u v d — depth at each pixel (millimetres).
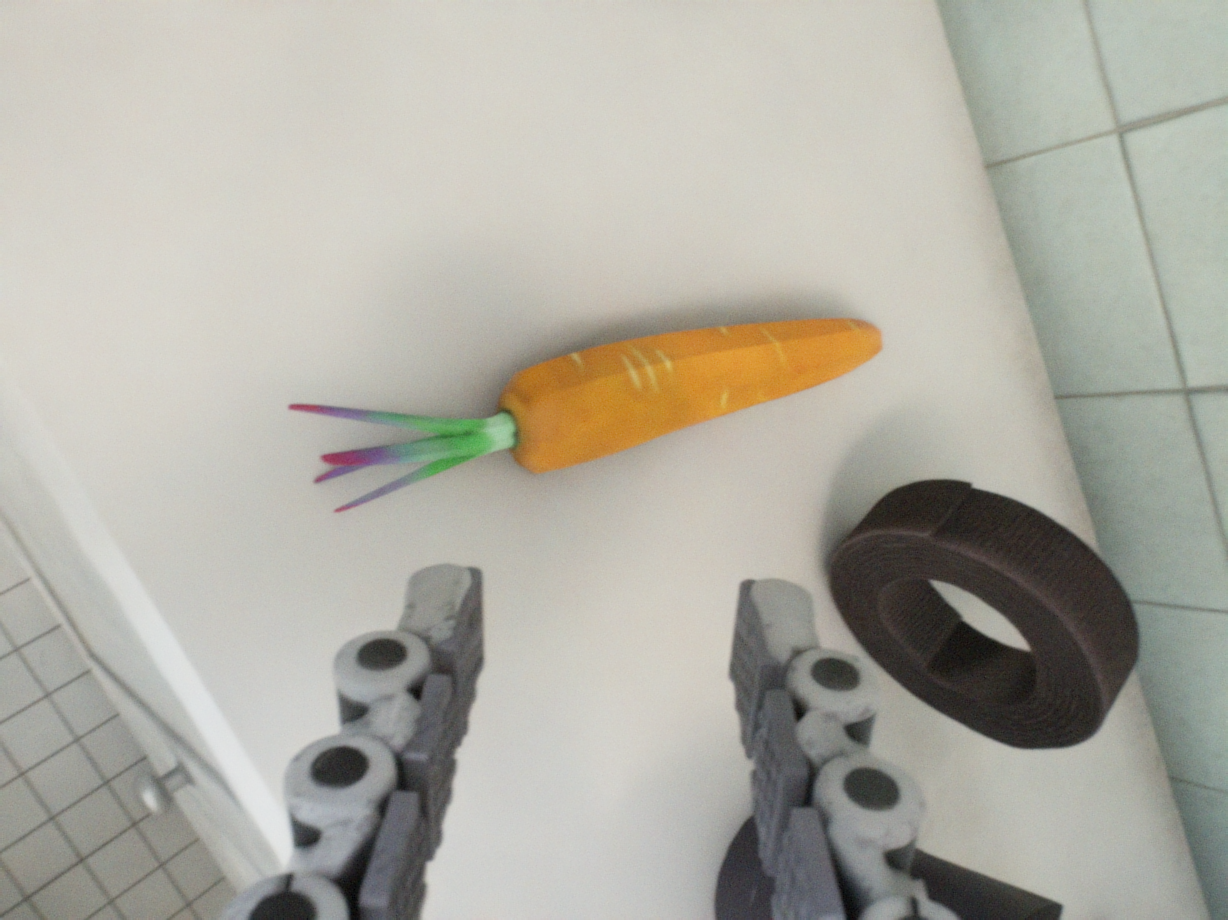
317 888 120
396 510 255
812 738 147
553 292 282
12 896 927
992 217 403
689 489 311
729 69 321
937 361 382
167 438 223
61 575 641
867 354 320
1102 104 380
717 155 318
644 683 301
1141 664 496
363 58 250
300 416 241
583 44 288
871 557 316
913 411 374
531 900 278
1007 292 409
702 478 314
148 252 221
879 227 363
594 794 290
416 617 168
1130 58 366
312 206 242
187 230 226
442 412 262
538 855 279
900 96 370
